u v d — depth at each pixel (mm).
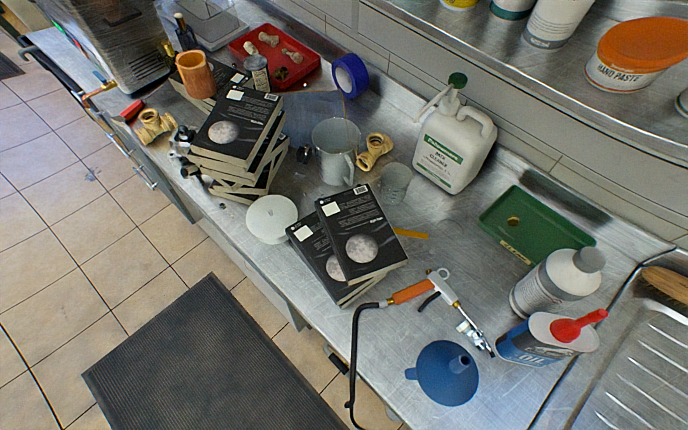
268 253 881
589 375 750
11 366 1606
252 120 838
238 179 868
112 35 1006
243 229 914
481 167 1007
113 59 1042
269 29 1293
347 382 1549
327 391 1532
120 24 974
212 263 1818
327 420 1476
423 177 991
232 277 1781
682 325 810
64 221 1940
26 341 1649
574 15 547
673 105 531
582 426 714
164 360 1591
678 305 818
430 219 926
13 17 2513
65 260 1831
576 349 613
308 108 1119
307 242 805
